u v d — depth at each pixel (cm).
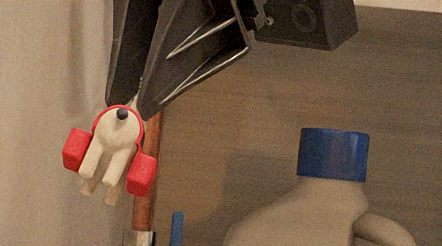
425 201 118.4
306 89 119.9
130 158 67.7
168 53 71.4
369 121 119.2
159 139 90.5
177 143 120.9
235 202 120.1
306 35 81.9
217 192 120.3
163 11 70.8
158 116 90.3
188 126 120.9
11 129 65.6
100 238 93.7
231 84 120.7
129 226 106.3
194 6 72.3
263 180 119.9
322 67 119.9
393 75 119.2
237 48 74.0
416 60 119.1
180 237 89.9
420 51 119.1
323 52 120.0
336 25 81.0
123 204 102.2
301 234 99.4
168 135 121.0
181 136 120.9
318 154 101.0
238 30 73.3
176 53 71.6
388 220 102.0
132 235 89.6
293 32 82.5
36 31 68.8
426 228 118.2
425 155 118.6
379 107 119.2
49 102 73.4
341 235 99.0
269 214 101.2
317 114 119.7
